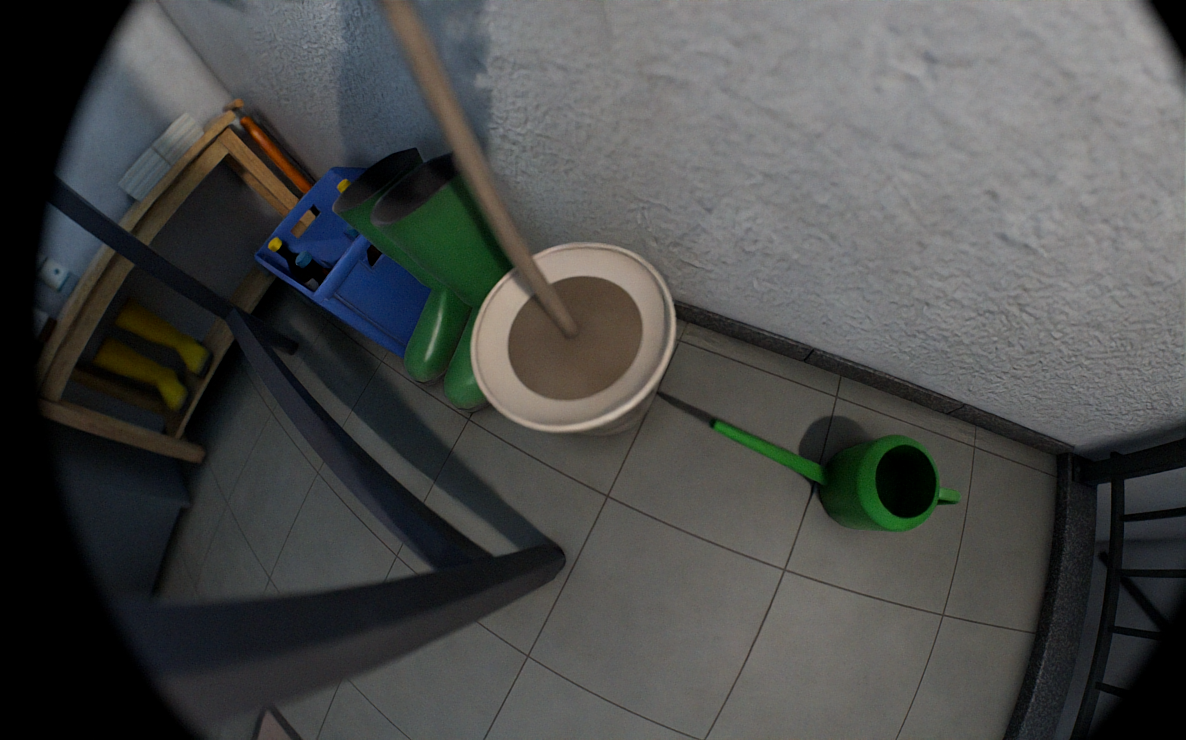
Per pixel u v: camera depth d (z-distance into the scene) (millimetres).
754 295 505
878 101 209
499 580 285
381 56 348
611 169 407
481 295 529
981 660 305
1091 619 527
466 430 596
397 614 157
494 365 412
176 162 402
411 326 663
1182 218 104
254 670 65
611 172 411
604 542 490
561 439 574
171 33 343
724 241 435
